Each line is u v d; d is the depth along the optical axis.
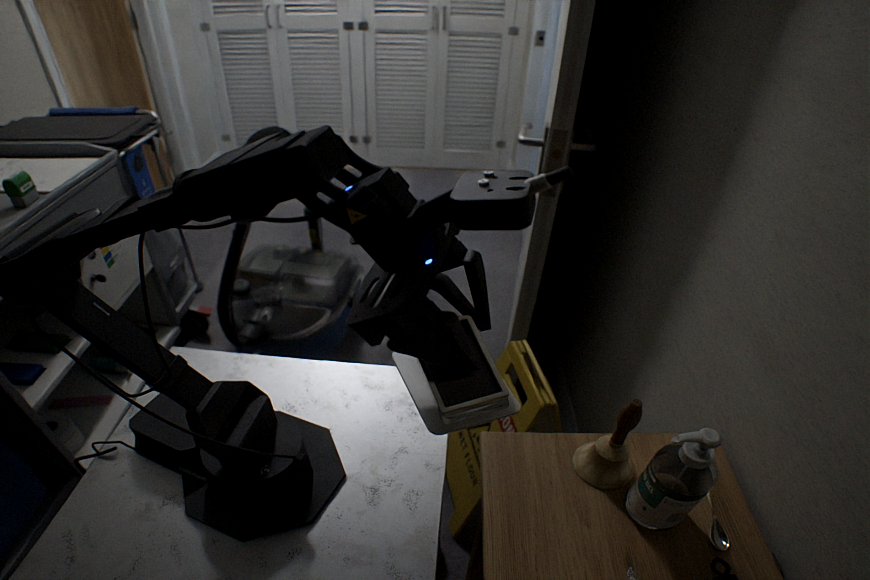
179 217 0.370
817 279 0.551
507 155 3.271
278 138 0.356
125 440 0.703
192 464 0.664
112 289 1.323
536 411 1.016
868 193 0.480
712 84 0.799
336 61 2.912
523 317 1.390
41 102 1.715
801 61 0.580
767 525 0.594
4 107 1.556
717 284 0.778
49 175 1.185
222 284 1.306
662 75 0.998
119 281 1.355
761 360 0.648
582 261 1.564
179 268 1.769
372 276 0.383
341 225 0.340
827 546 0.497
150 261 1.514
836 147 0.525
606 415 1.249
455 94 3.026
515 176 0.328
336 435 0.732
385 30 2.787
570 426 1.523
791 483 0.562
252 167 0.330
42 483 1.123
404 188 0.354
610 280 1.297
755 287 0.675
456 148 3.270
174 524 0.599
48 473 1.202
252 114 3.143
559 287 1.842
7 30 1.537
